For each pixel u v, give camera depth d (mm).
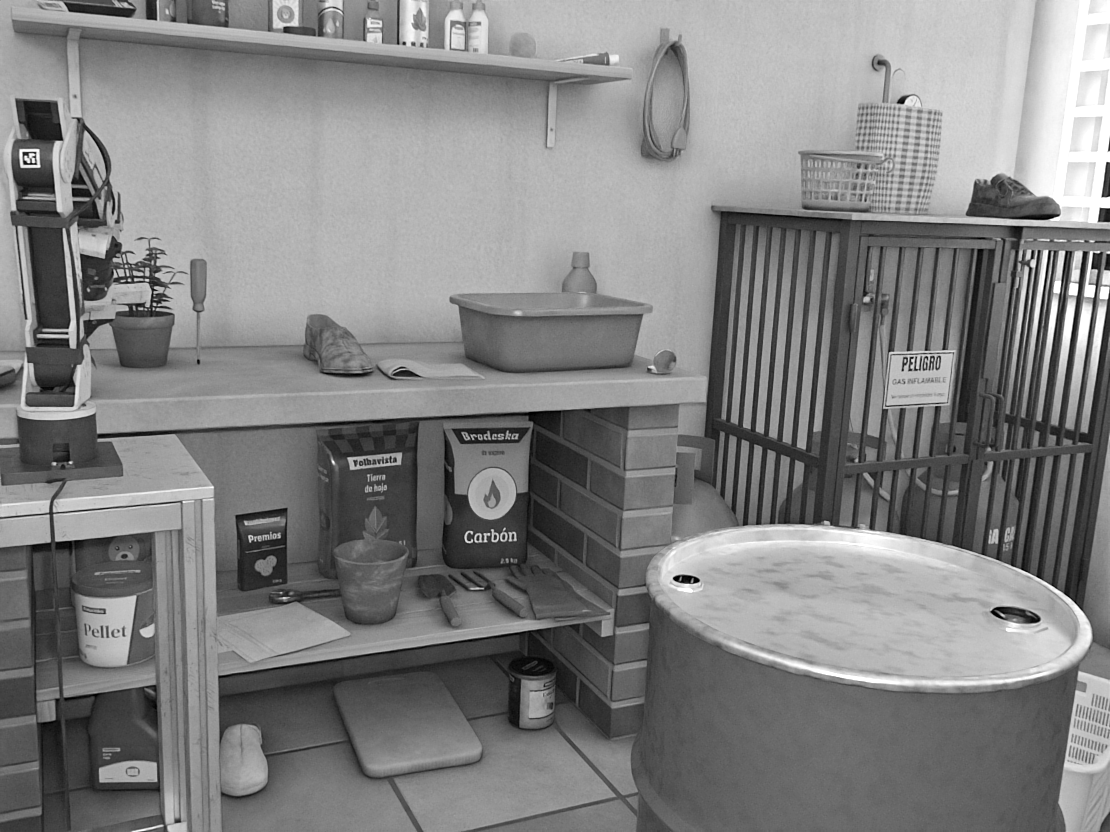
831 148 2864
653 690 1190
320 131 2296
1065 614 1175
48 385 1415
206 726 1447
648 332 2741
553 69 2278
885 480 3189
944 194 3061
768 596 1222
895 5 2857
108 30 1930
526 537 2506
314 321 2227
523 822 2019
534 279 2577
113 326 1978
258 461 2385
